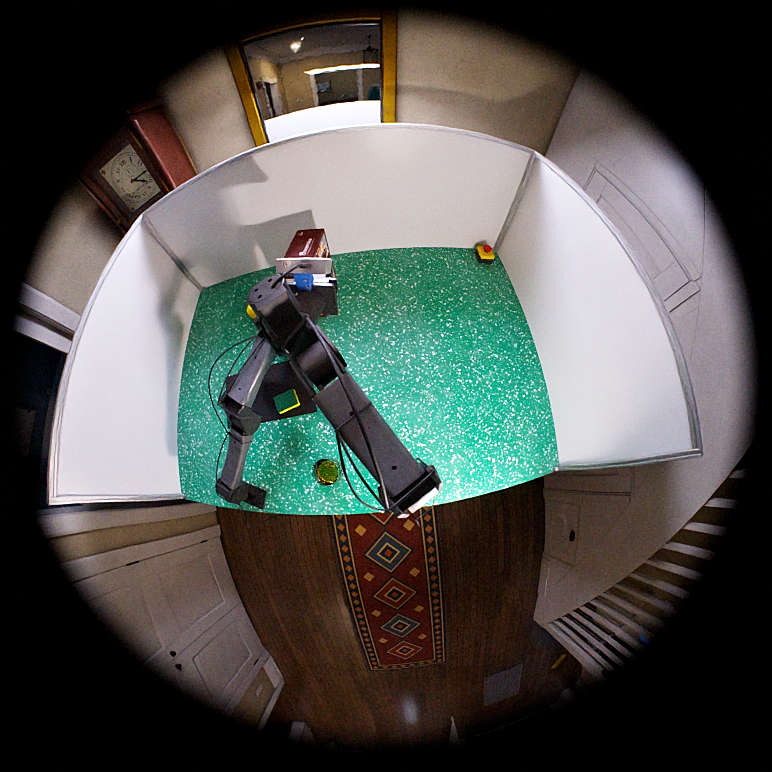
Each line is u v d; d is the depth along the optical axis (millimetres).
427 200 766
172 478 668
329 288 384
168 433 712
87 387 287
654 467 494
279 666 882
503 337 892
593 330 531
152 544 635
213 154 585
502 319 916
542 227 636
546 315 772
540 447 763
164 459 650
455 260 1008
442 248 1031
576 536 994
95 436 299
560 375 736
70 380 219
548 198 528
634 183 310
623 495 672
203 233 677
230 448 602
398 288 955
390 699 743
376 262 999
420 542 1445
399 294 946
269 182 575
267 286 293
